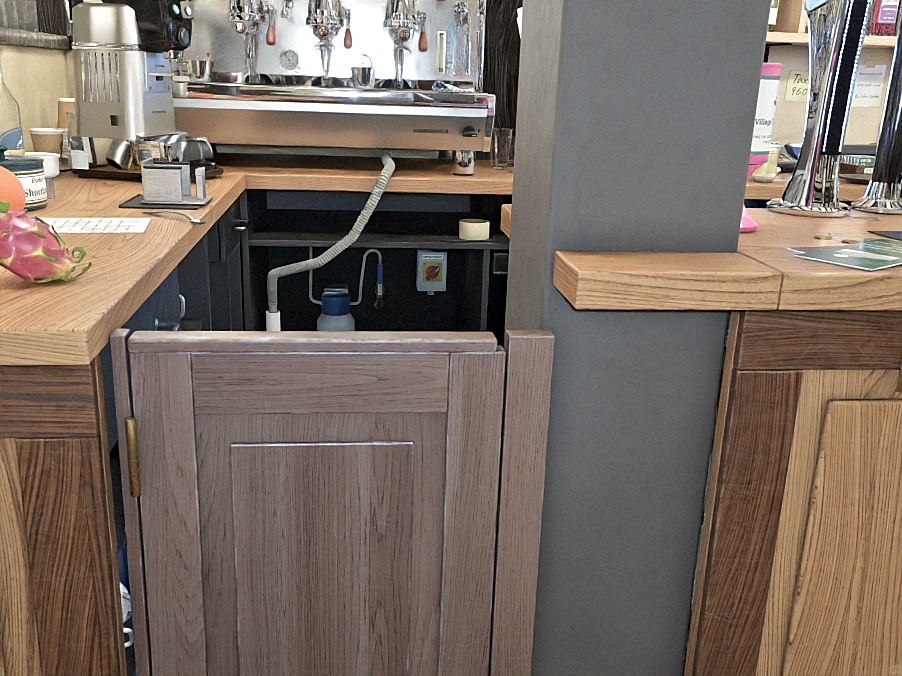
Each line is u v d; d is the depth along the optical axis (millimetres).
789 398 1136
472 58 2566
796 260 1071
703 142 1064
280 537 1116
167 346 1017
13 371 972
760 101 1196
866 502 1201
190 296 2038
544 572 1218
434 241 2469
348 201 2957
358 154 2927
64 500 1023
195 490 1081
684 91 1044
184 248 1476
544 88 1094
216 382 1043
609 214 1078
